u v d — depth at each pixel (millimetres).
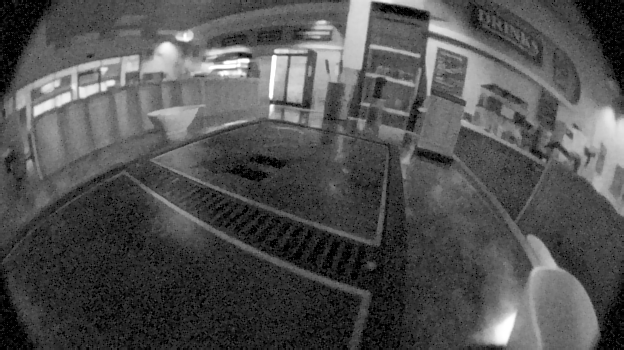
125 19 2349
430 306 97
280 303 97
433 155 417
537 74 1094
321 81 5438
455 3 1249
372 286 113
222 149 293
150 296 78
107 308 57
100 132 579
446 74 1778
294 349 74
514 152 1315
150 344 54
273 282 109
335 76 5218
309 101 5653
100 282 67
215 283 100
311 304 99
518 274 110
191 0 2944
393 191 226
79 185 139
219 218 156
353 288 111
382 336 79
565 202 327
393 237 152
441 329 81
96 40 2347
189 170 219
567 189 324
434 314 91
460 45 1533
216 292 95
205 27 5428
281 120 545
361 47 2043
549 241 378
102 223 109
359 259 150
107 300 61
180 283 93
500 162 1434
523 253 136
